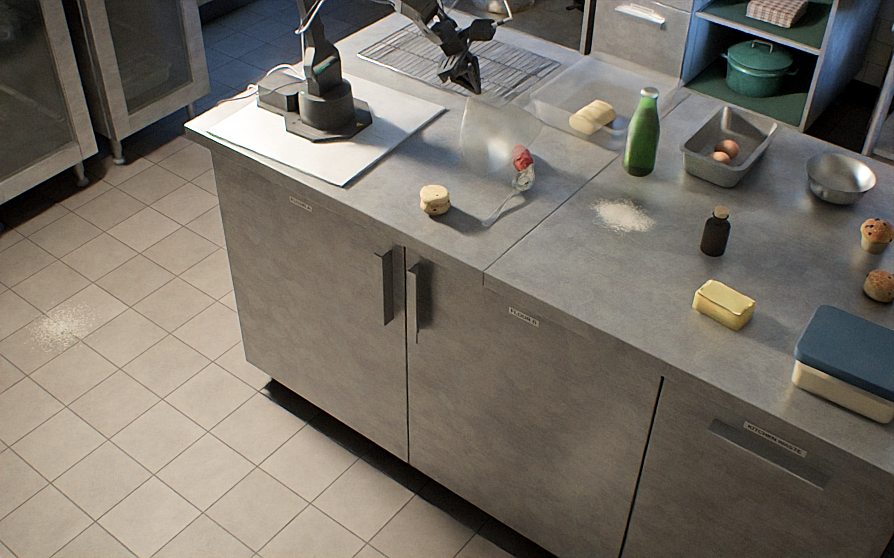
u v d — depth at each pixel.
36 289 3.197
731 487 1.804
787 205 2.056
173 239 3.406
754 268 1.894
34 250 3.355
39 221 3.483
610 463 1.995
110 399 2.826
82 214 3.516
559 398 1.988
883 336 1.620
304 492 2.581
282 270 2.409
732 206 2.051
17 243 3.385
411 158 2.178
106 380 2.884
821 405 1.619
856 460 1.541
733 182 2.086
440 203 1.985
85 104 3.415
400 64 2.482
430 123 2.293
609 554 2.169
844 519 1.664
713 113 2.217
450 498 2.570
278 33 4.629
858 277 1.876
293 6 4.861
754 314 1.792
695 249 1.938
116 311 3.118
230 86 4.235
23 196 3.602
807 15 3.704
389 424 2.476
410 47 2.589
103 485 2.588
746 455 1.687
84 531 2.474
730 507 1.834
